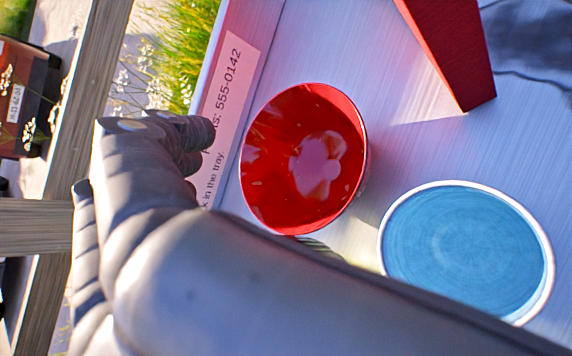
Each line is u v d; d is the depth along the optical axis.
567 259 0.199
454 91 0.208
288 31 0.393
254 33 0.385
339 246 0.307
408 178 0.271
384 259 0.192
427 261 0.235
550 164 0.210
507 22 0.237
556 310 0.199
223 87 0.378
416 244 0.237
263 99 0.408
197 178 0.395
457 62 0.177
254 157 0.316
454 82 0.197
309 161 0.329
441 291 0.217
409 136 0.275
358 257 0.292
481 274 0.219
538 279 0.175
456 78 0.193
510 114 0.228
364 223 0.293
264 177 0.319
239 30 0.369
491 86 0.216
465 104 0.232
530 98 0.222
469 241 0.228
